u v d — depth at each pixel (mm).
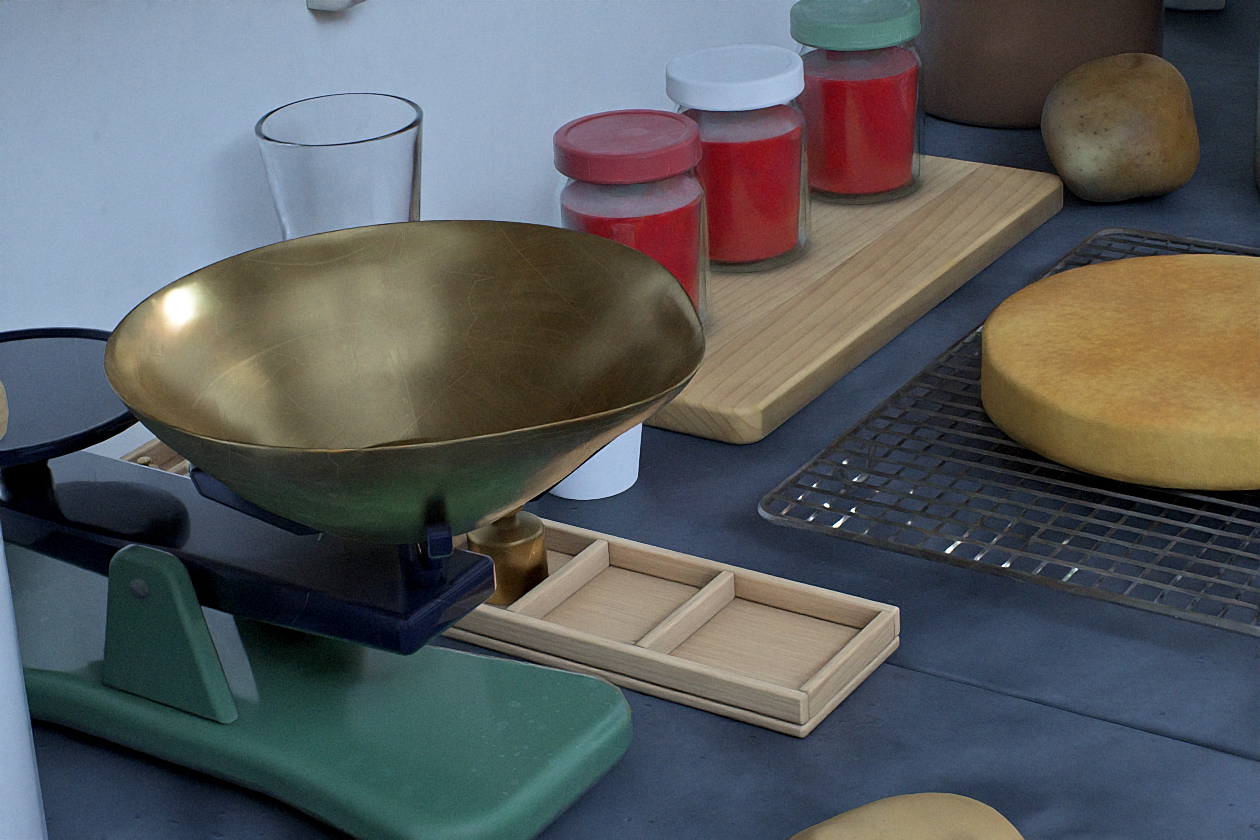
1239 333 1080
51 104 1058
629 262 866
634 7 1416
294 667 922
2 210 1046
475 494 769
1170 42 1641
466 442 738
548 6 1346
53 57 1054
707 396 1144
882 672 952
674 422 1149
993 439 1087
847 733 915
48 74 1054
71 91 1067
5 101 1037
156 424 764
